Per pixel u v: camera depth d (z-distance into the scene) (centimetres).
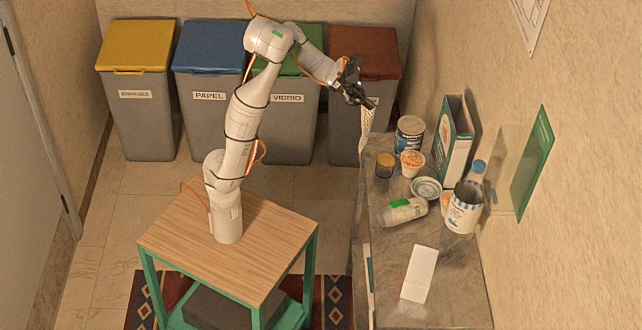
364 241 251.0
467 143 184.6
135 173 304.2
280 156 306.9
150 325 250.3
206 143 299.8
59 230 252.4
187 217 205.5
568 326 122.2
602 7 111.1
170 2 289.4
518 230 152.6
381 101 280.3
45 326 237.5
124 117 286.1
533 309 140.9
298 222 206.5
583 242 117.3
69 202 260.5
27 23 213.6
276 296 233.6
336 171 311.6
